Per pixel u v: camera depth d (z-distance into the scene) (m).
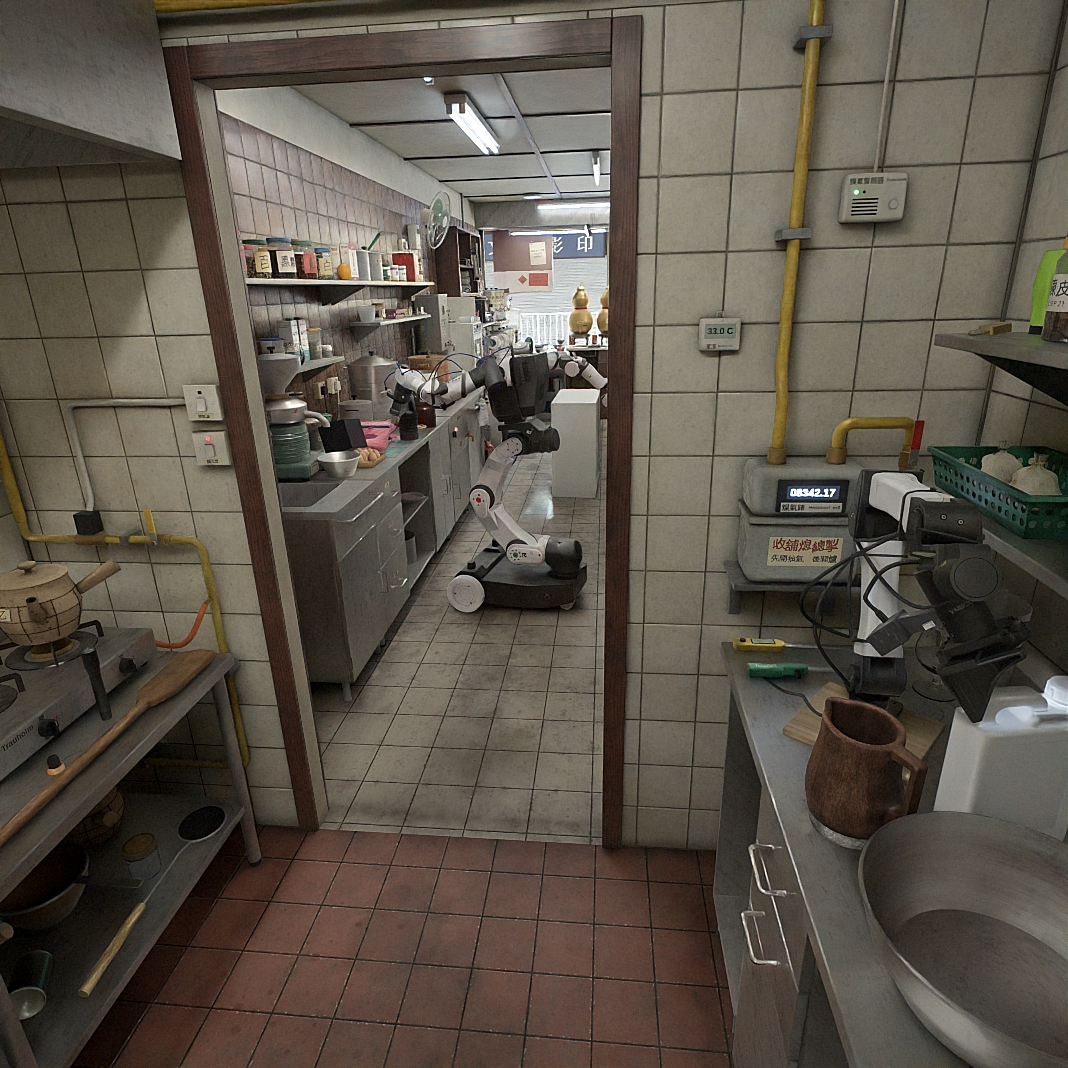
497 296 8.024
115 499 1.847
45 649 1.660
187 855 1.798
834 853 0.959
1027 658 1.378
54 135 1.439
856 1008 0.755
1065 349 0.941
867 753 0.911
